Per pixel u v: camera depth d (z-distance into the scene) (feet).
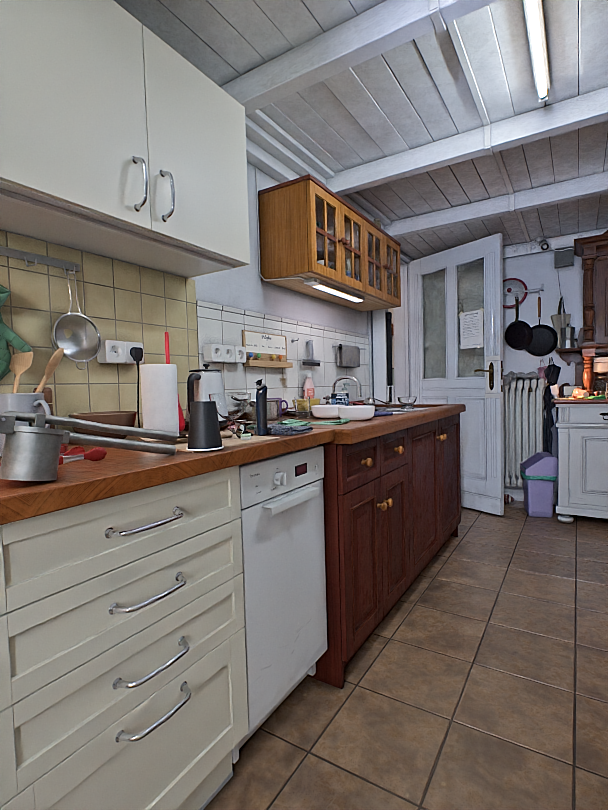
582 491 10.403
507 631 6.132
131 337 5.054
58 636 2.451
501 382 11.140
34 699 2.319
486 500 11.574
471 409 11.839
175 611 3.138
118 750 2.745
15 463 2.269
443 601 7.020
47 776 2.377
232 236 4.993
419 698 4.876
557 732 4.352
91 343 4.538
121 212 3.779
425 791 3.769
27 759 2.314
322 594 4.976
